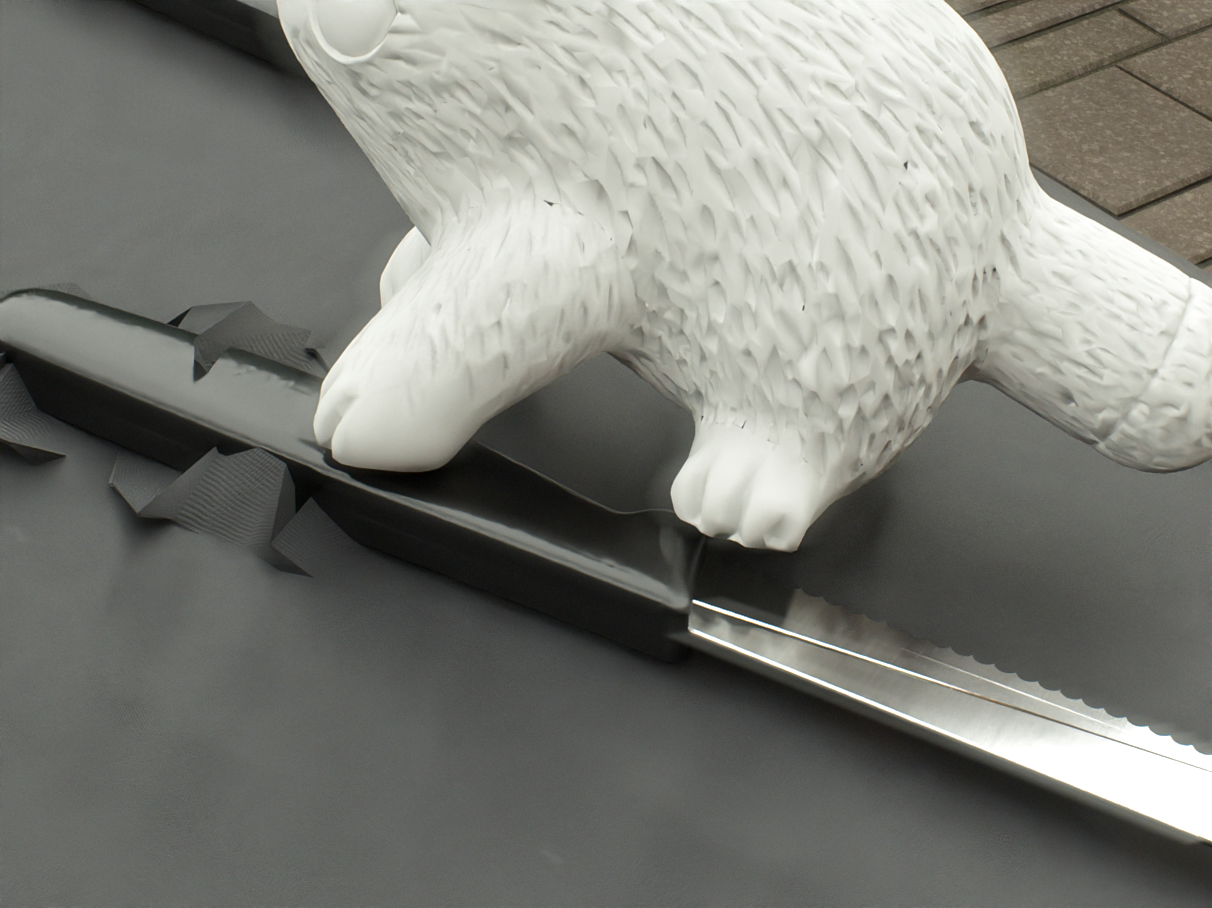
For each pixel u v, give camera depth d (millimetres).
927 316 435
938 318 436
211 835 399
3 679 418
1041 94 2425
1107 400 448
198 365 459
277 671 425
